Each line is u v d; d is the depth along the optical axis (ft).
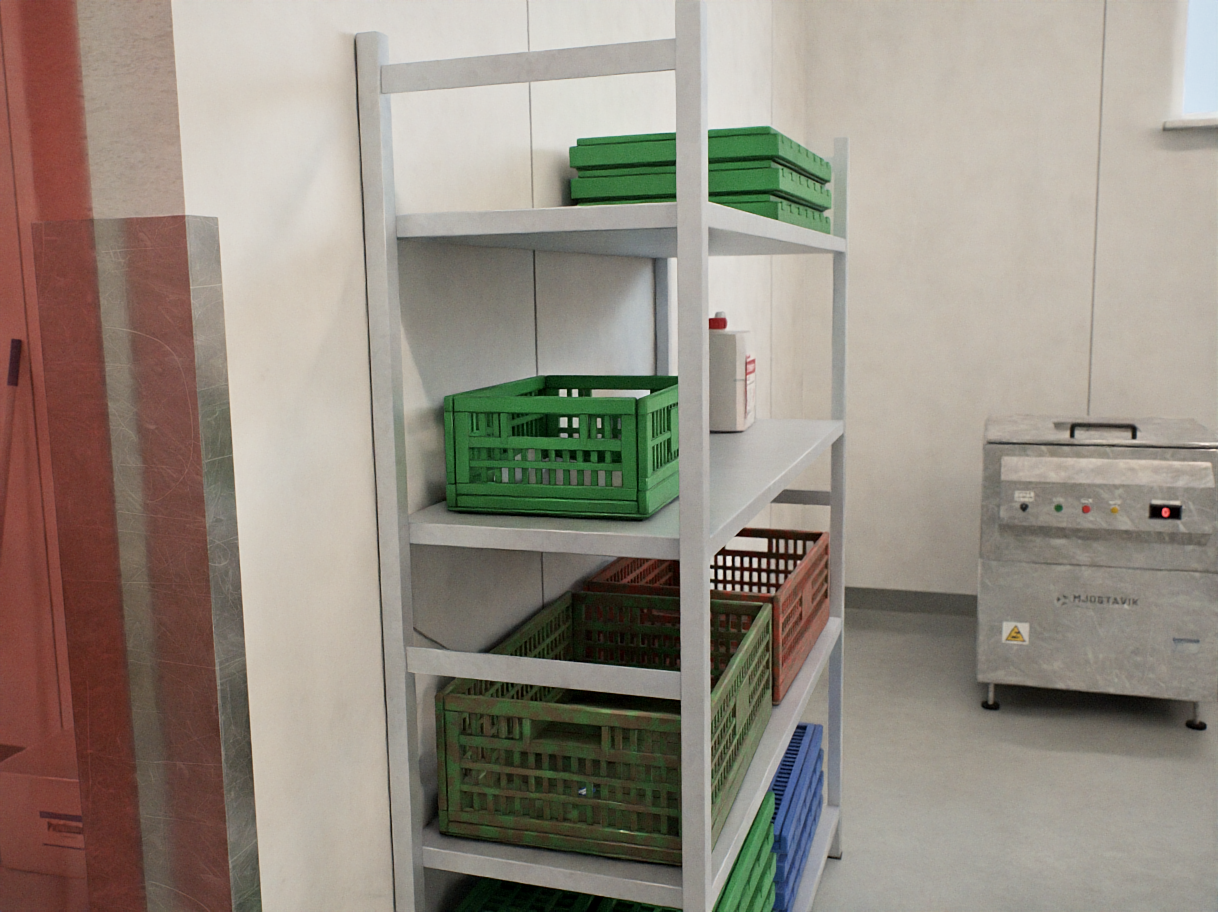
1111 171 14.747
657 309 9.241
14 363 10.425
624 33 8.331
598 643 7.241
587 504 5.186
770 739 6.677
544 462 5.230
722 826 5.541
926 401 15.895
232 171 4.149
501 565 6.522
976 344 15.576
